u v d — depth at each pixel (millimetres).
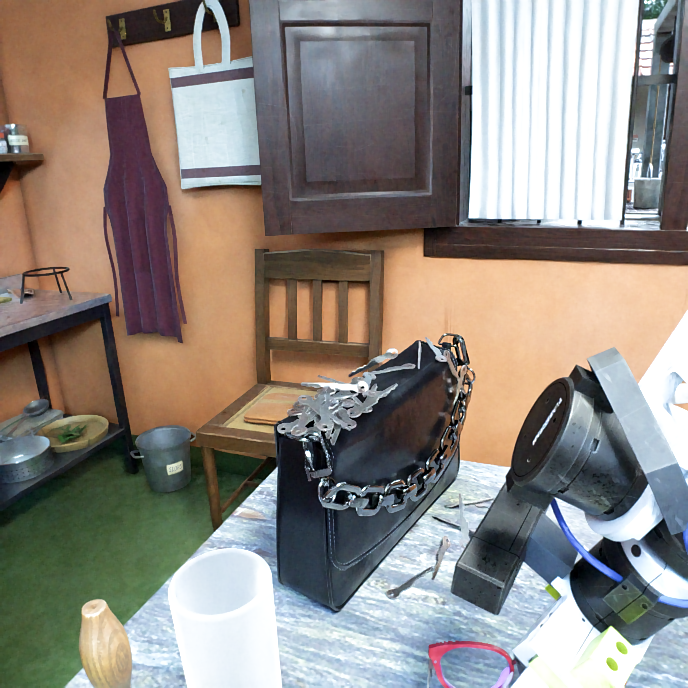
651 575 279
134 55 1733
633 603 281
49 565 1629
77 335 2215
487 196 1520
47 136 1966
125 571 1601
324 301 1747
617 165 1374
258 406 1572
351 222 1436
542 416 286
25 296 1957
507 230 1464
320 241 1689
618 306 1428
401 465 525
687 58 1198
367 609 482
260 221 1745
